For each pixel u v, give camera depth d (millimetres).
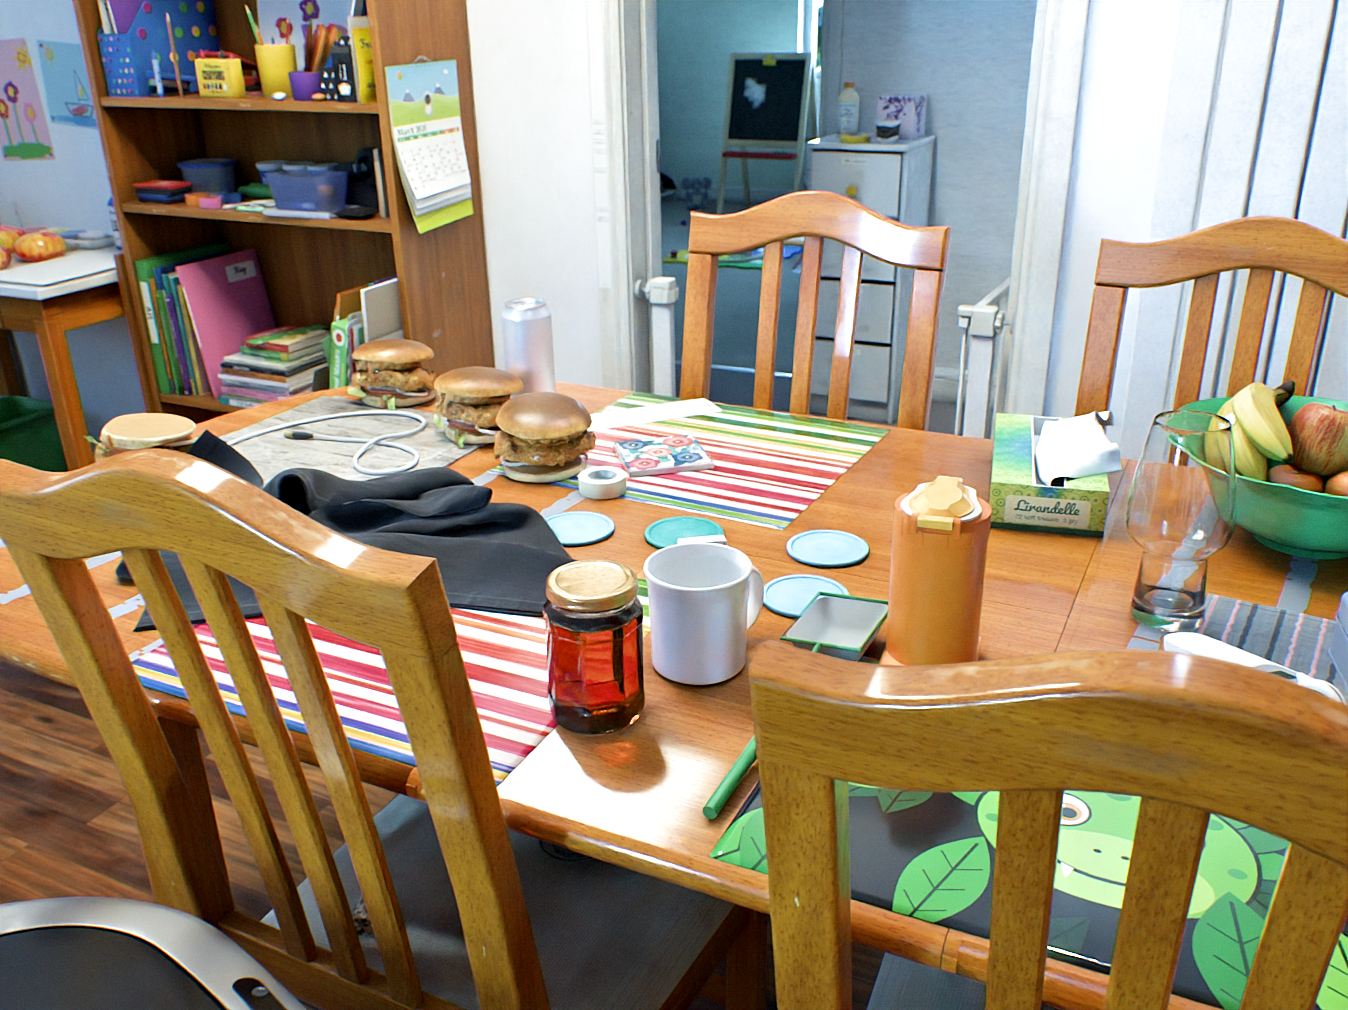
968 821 804
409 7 2228
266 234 2825
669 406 1642
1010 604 1092
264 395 2652
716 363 4482
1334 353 1840
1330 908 498
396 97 2232
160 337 2743
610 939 1085
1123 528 1243
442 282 2454
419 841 1217
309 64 2308
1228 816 481
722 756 880
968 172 3708
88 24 2488
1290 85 1737
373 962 1067
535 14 2323
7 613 1111
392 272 2697
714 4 7642
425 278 2402
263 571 696
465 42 2395
